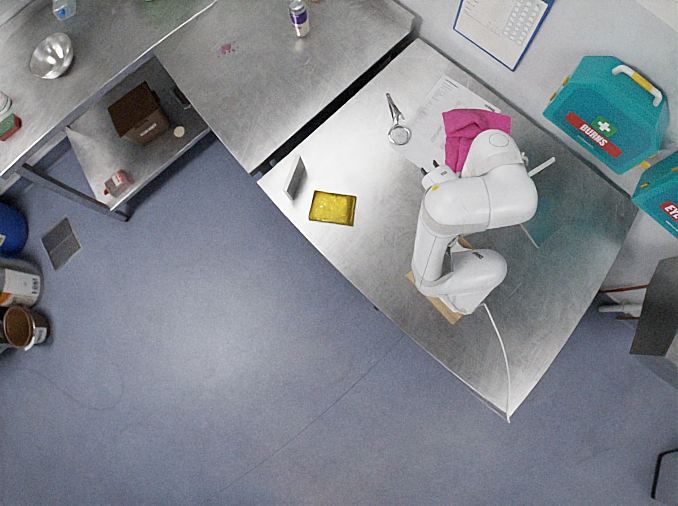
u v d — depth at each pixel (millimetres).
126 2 1347
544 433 1098
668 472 764
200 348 1375
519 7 871
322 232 899
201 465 1039
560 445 1047
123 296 1482
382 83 1142
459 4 1043
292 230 1713
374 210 930
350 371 1341
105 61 1187
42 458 883
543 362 685
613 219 874
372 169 993
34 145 1004
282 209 932
